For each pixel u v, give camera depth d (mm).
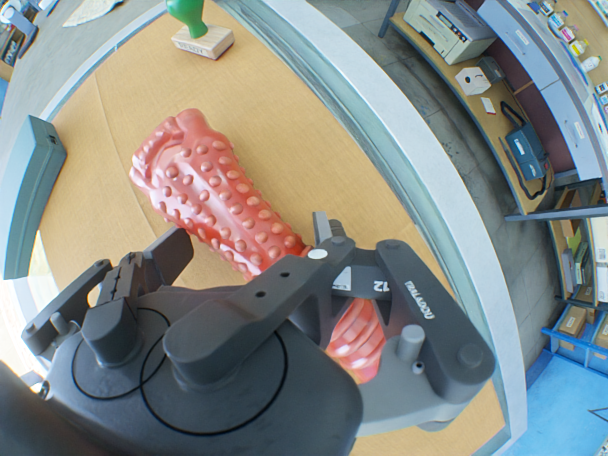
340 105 183
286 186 143
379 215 145
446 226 152
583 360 656
